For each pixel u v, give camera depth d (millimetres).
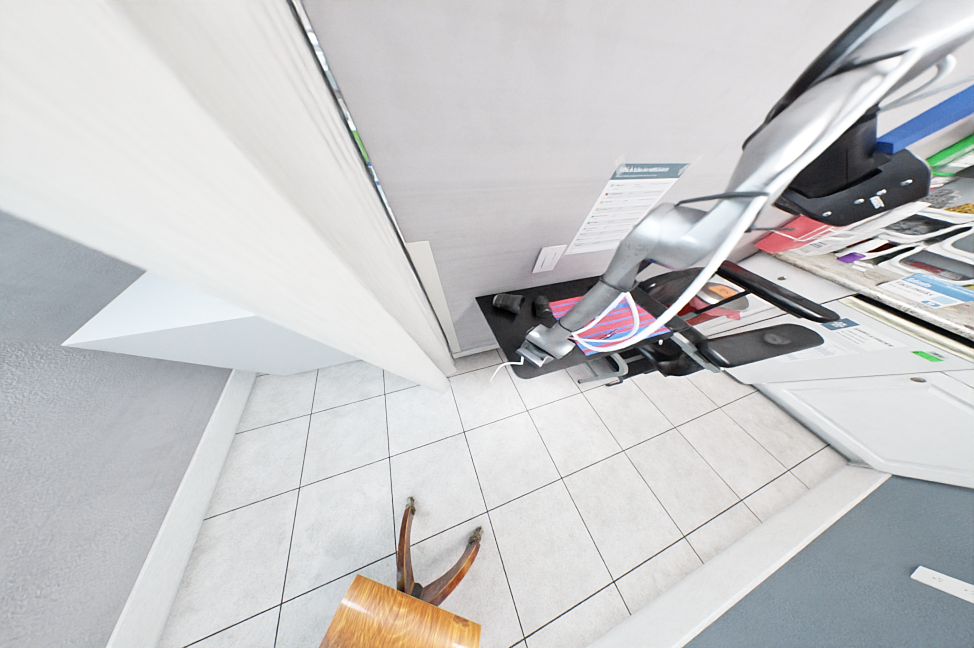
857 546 757
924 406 855
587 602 763
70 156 68
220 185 95
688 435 1173
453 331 952
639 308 707
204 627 688
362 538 842
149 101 72
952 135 617
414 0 177
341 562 797
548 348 453
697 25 241
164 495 787
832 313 689
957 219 837
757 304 1208
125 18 62
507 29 205
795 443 1173
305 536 837
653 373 1434
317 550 814
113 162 74
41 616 531
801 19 263
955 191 847
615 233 589
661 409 1266
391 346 314
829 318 672
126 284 882
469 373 1362
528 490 972
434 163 296
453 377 1337
